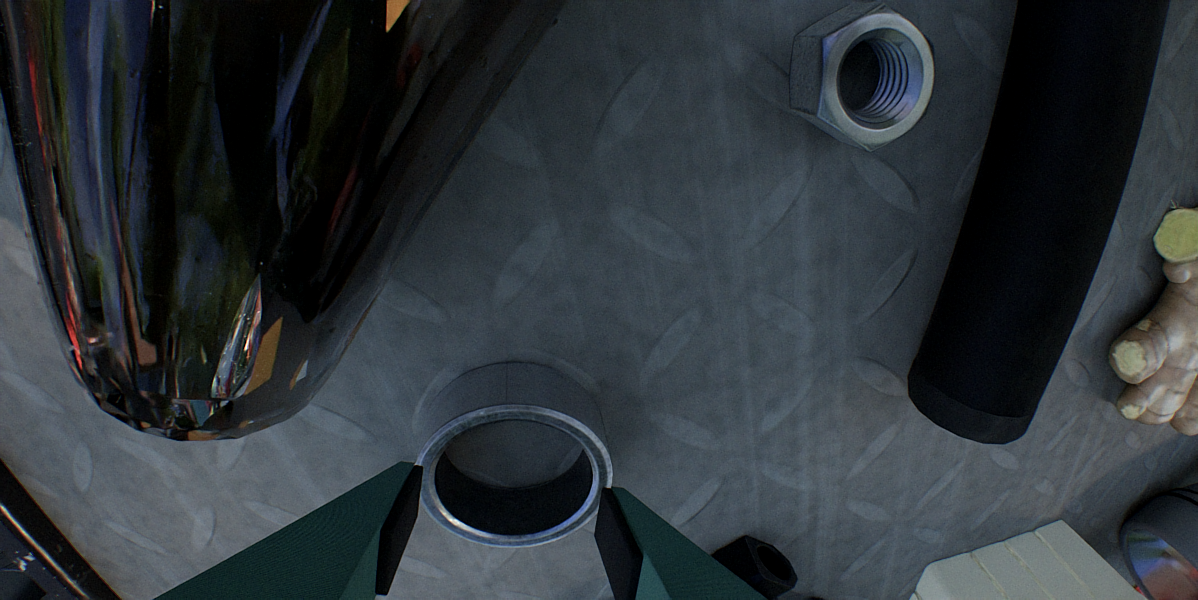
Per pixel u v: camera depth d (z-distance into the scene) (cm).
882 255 14.9
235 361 7.3
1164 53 13.5
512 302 13.9
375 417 14.7
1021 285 12.1
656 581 7.9
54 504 14.4
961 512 21.0
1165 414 17.5
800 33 11.9
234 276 6.1
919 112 11.6
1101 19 9.4
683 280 14.3
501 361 14.5
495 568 17.9
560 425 13.2
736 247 14.1
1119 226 16.0
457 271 13.3
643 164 12.9
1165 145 15.0
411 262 13.0
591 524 17.6
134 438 13.8
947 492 20.1
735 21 11.8
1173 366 16.7
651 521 10.1
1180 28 13.2
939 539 21.5
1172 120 14.6
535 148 12.4
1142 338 16.5
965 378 13.6
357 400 14.4
